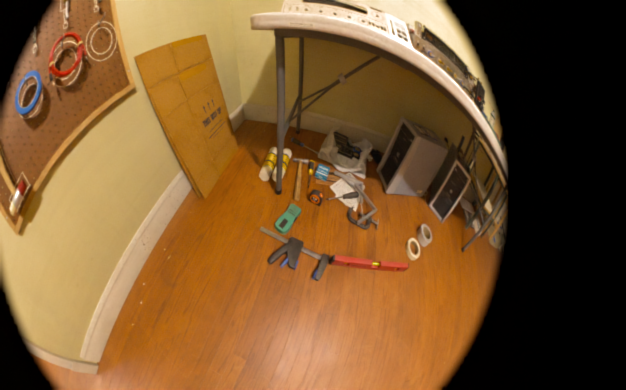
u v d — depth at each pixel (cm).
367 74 73.9
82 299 33.9
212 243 74.3
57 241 25.9
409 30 16.2
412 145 52.2
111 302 48.3
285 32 33.8
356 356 35.8
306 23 27.0
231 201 88.2
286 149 100.5
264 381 37.3
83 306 33.6
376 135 97.2
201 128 81.1
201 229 79.4
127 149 52.5
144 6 30.8
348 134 110.0
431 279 40.4
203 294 60.1
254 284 61.4
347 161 94.0
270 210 82.2
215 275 65.0
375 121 92.1
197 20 59.3
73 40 13.0
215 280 63.6
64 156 26.9
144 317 52.7
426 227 54.4
